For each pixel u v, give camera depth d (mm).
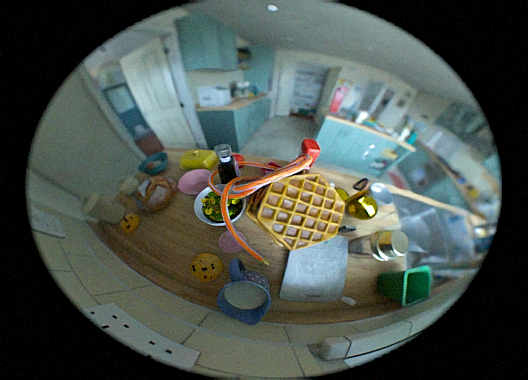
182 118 1245
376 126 1117
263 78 1770
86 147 331
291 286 206
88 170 387
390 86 1502
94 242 145
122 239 240
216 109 1182
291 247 194
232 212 296
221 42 559
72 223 123
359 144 1327
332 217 224
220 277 225
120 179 288
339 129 1248
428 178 1188
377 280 198
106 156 499
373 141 1205
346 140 1353
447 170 823
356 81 1825
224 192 268
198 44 444
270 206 204
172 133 1520
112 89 1072
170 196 344
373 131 1070
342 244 273
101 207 207
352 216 348
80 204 288
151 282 148
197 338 51
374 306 141
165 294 133
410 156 1673
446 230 263
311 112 3614
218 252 268
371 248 186
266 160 505
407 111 1815
